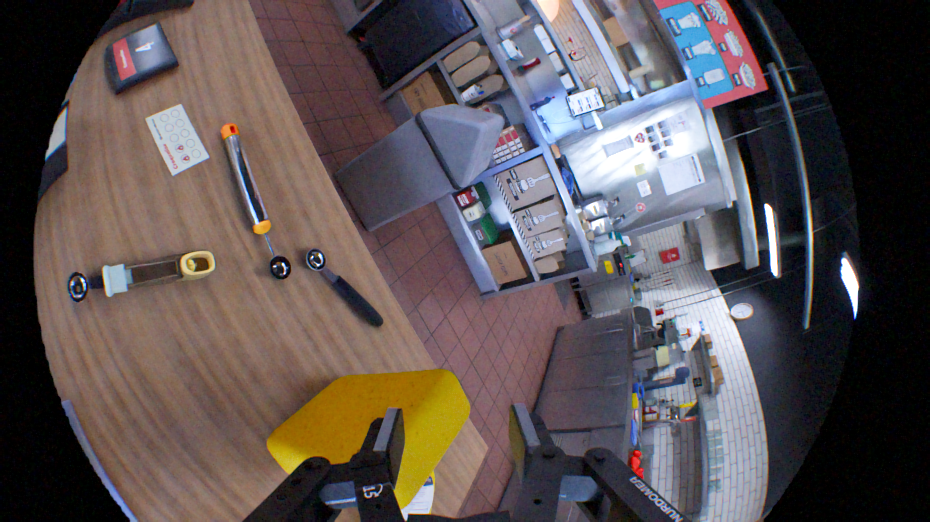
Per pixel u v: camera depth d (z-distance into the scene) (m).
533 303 3.315
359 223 1.709
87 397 0.137
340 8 1.974
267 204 0.370
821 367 1.358
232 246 0.321
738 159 2.528
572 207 1.892
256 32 0.396
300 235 0.400
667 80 2.763
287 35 1.568
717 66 1.383
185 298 0.263
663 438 2.257
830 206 1.755
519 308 3.015
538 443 0.112
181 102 0.288
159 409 0.206
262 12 1.428
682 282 4.098
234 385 0.279
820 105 1.100
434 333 1.950
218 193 0.318
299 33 1.654
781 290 2.610
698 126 1.619
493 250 2.302
